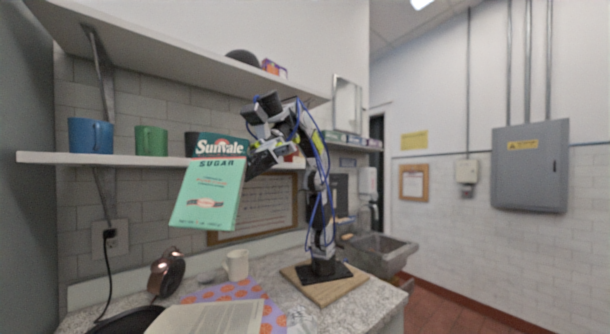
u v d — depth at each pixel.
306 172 0.672
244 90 0.791
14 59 0.393
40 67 0.475
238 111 0.858
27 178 0.425
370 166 2.843
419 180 2.083
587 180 1.266
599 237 1.233
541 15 1.413
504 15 1.566
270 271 0.771
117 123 0.615
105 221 0.594
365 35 1.456
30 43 0.440
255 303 0.578
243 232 0.860
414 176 2.125
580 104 1.285
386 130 2.398
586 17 1.263
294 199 1.011
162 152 0.561
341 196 1.131
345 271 0.724
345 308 0.558
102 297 0.584
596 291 1.244
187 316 0.526
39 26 0.473
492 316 1.644
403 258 1.056
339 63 1.276
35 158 0.376
